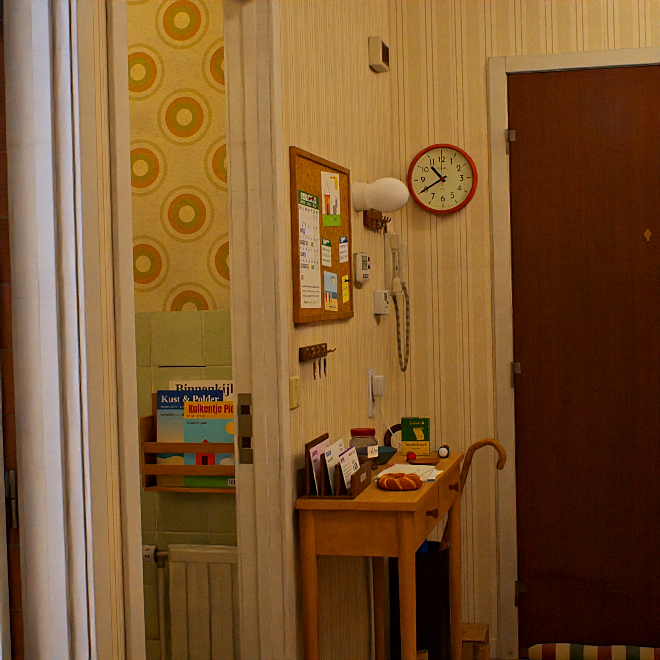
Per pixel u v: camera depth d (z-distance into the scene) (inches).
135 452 77.53
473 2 166.30
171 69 128.85
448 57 167.39
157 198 129.71
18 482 72.05
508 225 165.76
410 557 112.93
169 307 129.79
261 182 111.04
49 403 70.69
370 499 114.40
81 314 70.70
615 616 164.47
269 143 110.73
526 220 165.60
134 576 76.95
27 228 71.18
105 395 74.30
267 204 110.97
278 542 111.80
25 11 70.76
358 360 145.86
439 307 168.87
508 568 167.29
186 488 126.23
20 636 73.91
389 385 164.96
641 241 162.03
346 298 138.04
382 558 147.76
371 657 150.26
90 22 71.91
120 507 76.18
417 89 168.58
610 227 162.94
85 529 71.17
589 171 163.36
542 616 166.86
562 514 165.75
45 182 70.29
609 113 162.46
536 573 166.87
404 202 143.75
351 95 144.73
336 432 134.02
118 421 75.99
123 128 76.54
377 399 156.73
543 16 164.10
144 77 129.61
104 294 74.43
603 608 164.83
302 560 115.46
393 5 168.98
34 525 71.72
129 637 76.30
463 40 166.81
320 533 115.26
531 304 165.82
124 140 76.67
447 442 169.23
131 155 130.26
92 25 72.19
